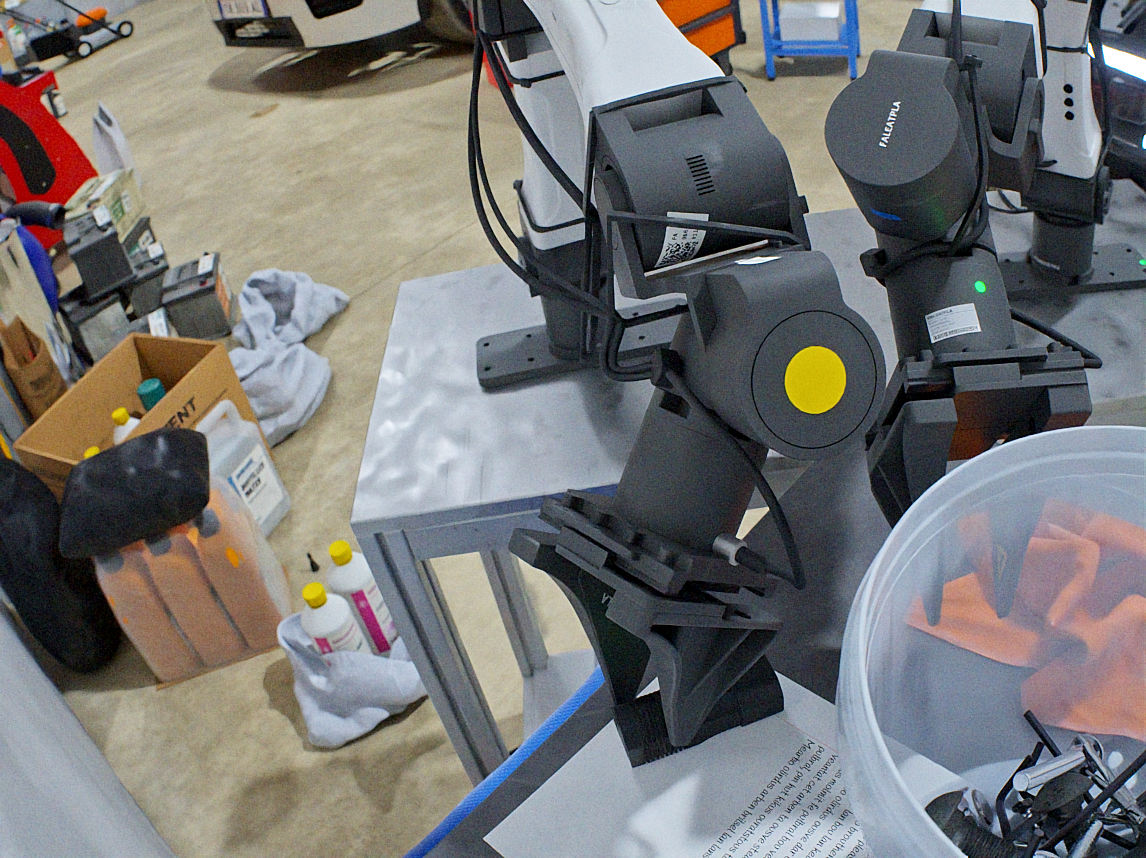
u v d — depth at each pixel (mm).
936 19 442
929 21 436
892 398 405
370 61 4814
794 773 449
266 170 3778
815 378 331
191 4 8510
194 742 1593
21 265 1952
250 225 3341
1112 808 359
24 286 1961
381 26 4147
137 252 2904
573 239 751
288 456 2198
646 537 395
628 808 452
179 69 5957
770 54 3441
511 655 1636
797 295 326
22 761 689
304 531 1984
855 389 334
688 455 400
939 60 355
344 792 1470
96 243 2618
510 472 767
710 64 404
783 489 748
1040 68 440
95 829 798
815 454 337
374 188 3352
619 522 406
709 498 402
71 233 2668
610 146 383
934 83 352
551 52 586
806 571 548
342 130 3964
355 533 763
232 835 1430
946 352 391
